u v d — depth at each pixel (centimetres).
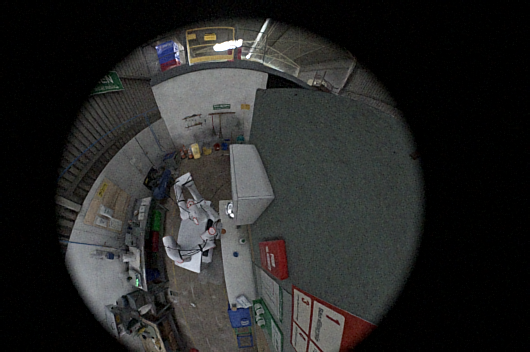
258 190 40.9
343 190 9.2
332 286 6.9
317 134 11.7
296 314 11.5
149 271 89.8
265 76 88.3
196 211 75.2
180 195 74.1
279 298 26.2
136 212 113.4
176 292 111.3
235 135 315.9
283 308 20.3
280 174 33.0
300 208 23.2
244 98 169.6
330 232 12.1
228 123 260.9
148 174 155.5
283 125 22.6
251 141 66.4
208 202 139.6
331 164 10.9
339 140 7.2
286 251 29.9
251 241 101.7
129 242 73.7
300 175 21.8
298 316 10.2
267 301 39.7
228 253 104.6
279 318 18.9
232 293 78.1
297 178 23.3
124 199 89.0
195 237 114.3
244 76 93.1
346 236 8.0
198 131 266.6
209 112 204.3
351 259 5.6
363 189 5.1
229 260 100.5
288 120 19.1
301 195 22.4
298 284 18.2
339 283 5.8
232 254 104.4
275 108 22.4
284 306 20.3
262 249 48.4
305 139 16.0
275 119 25.7
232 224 122.2
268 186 42.3
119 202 74.9
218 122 250.3
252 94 154.9
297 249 23.3
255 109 41.6
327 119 7.4
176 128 220.8
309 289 12.8
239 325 64.8
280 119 22.8
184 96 119.6
